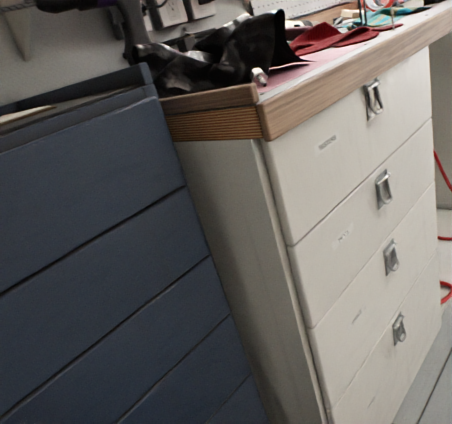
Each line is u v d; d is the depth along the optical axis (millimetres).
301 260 531
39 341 384
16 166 351
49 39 803
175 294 502
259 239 536
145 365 481
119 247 436
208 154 521
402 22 815
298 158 498
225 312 575
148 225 460
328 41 772
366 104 609
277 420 790
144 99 441
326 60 590
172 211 483
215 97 460
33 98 698
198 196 586
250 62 596
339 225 596
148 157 449
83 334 417
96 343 433
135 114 431
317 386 639
